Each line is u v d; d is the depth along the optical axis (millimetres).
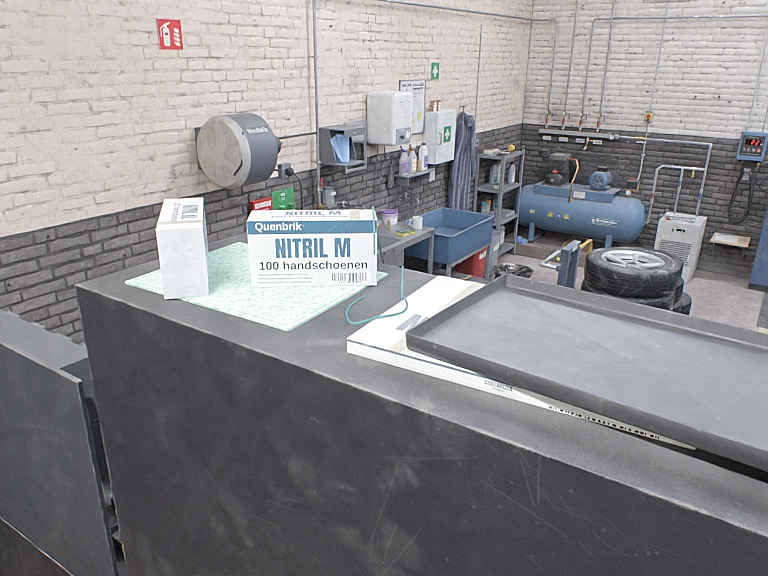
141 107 3171
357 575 875
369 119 4767
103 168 3064
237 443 947
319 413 818
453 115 5679
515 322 889
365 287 1084
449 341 828
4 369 1385
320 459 845
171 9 3192
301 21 3997
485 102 6515
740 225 6480
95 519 1345
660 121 6616
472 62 6079
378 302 1023
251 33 3670
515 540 693
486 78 6413
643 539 602
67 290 3045
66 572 1543
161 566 1225
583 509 630
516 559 700
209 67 3469
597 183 6644
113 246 3204
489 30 6238
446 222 6086
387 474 779
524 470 657
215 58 3494
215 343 903
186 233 985
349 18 4388
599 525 625
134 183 3229
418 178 5678
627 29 6532
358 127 4384
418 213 5819
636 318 906
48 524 1518
